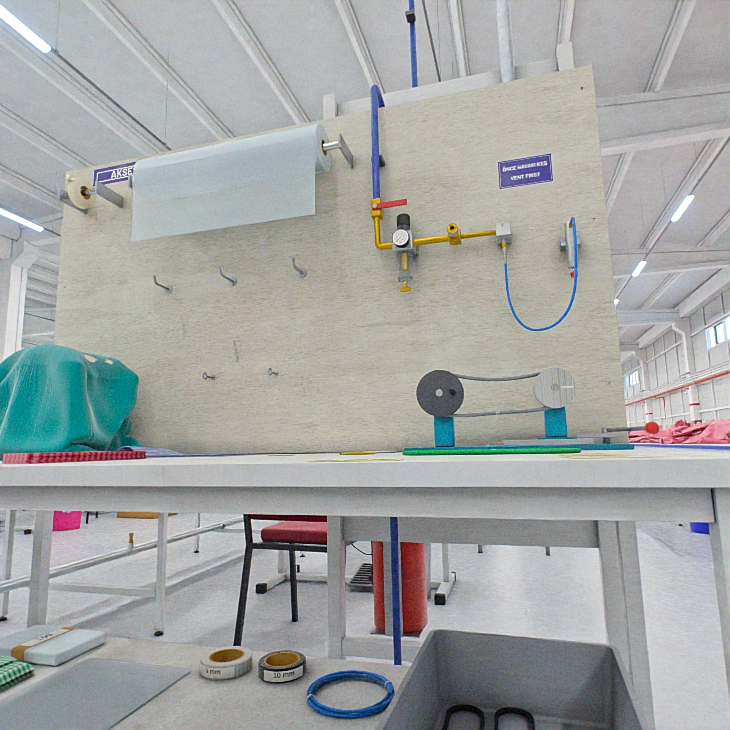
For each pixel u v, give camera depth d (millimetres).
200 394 1477
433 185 1369
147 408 1520
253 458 952
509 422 1230
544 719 959
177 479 703
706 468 533
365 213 1413
